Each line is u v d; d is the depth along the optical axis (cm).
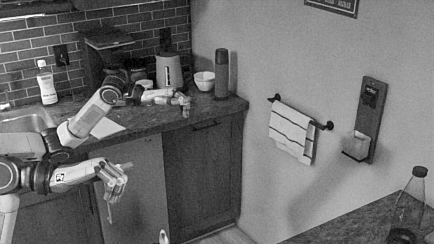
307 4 193.4
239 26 239.8
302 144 213.4
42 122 237.2
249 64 242.2
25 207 218.2
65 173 84.4
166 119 234.2
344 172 204.9
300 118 209.4
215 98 256.5
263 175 262.7
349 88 187.7
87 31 244.4
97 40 234.2
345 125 195.8
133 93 134.3
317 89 203.9
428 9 148.8
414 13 153.4
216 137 260.0
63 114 240.2
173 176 255.7
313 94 207.1
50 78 243.6
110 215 235.8
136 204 248.0
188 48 288.4
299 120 209.9
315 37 195.5
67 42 248.3
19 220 219.7
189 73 290.2
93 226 242.9
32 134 145.9
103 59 240.9
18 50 237.3
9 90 244.1
